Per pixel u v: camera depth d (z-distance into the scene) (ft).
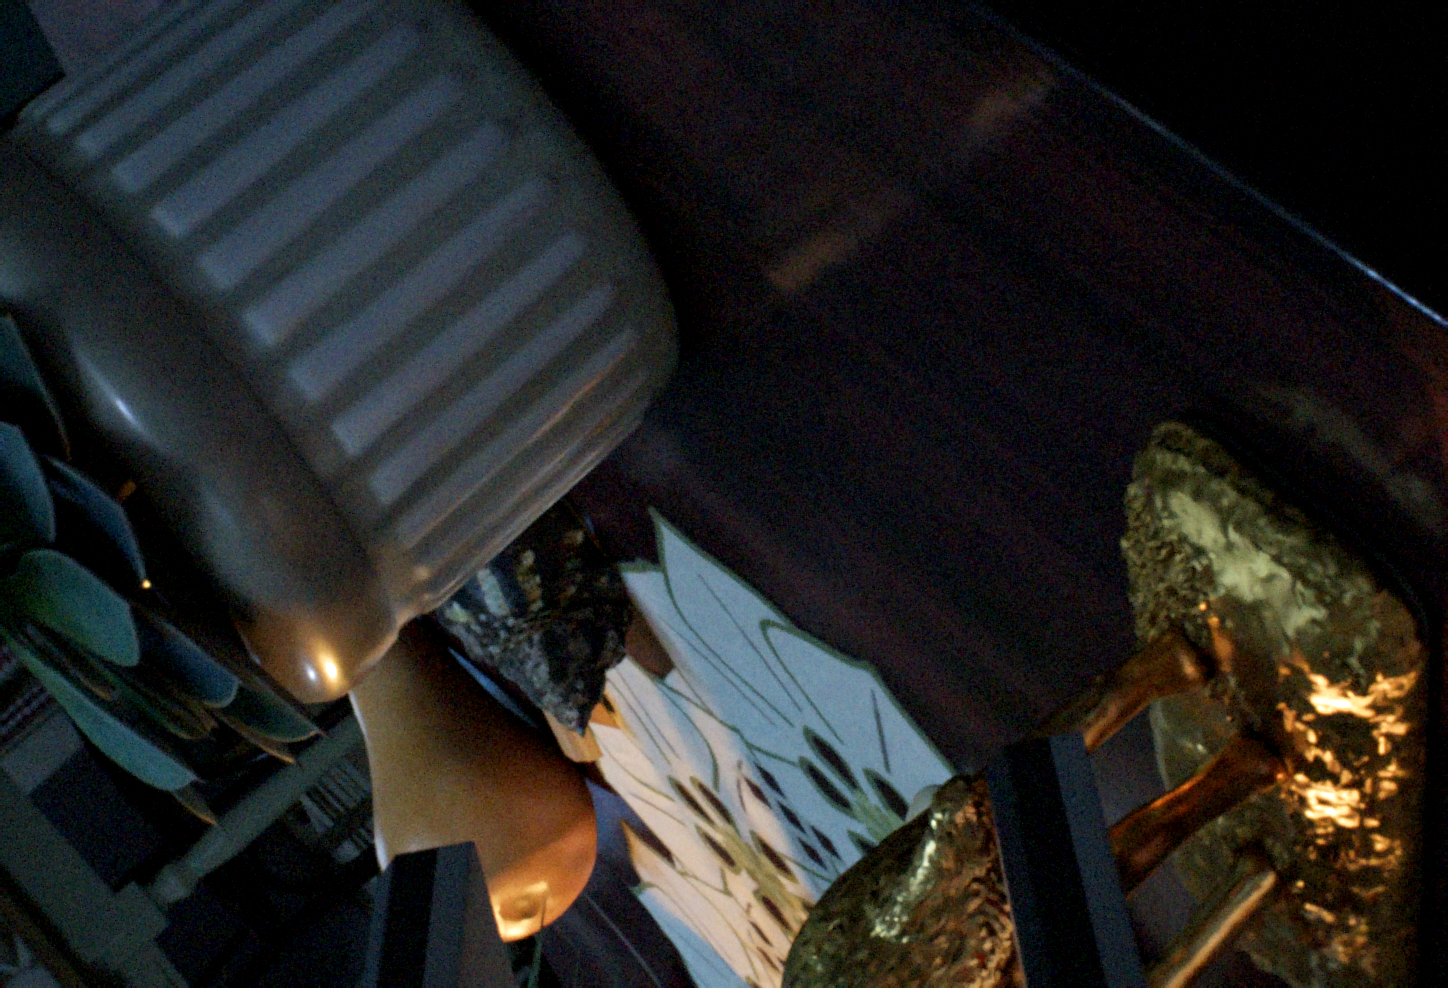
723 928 3.111
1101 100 1.262
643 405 1.892
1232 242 1.256
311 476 1.722
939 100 1.386
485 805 3.034
